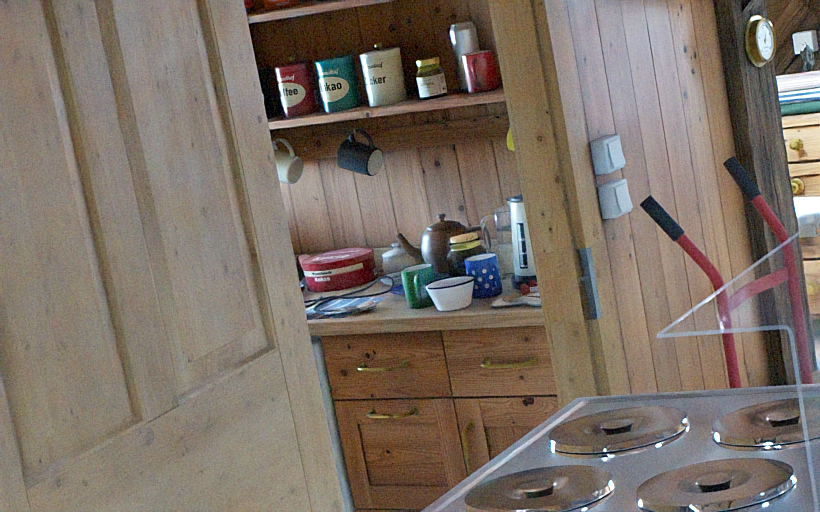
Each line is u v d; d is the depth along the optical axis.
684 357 5.288
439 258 5.747
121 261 3.600
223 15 3.895
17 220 3.381
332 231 6.201
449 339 5.389
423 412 5.504
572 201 4.907
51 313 3.441
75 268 3.499
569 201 4.912
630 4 5.107
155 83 3.713
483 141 5.814
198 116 3.819
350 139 5.896
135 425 3.614
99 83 3.572
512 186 5.802
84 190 3.544
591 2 4.977
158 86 3.721
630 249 5.100
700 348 5.346
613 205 4.976
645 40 5.158
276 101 6.182
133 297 3.623
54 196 3.462
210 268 3.828
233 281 3.888
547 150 4.892
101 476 3.524
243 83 3.940
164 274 3.713
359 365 5.580
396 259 5.905
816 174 7.915
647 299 5.156
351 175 6.104
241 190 3.929
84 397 3.503
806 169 7.924
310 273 5.982
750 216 5.520
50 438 3.425
